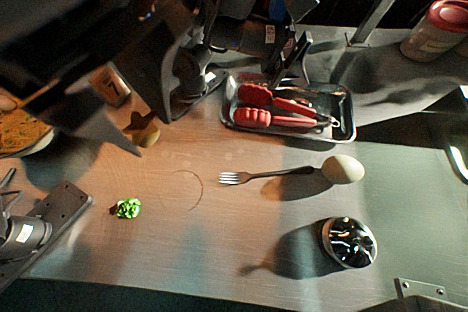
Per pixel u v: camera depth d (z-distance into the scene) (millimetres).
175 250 343
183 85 442
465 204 383
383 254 344
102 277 326
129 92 487
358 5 2184
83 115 85
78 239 349
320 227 352
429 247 351
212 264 334
